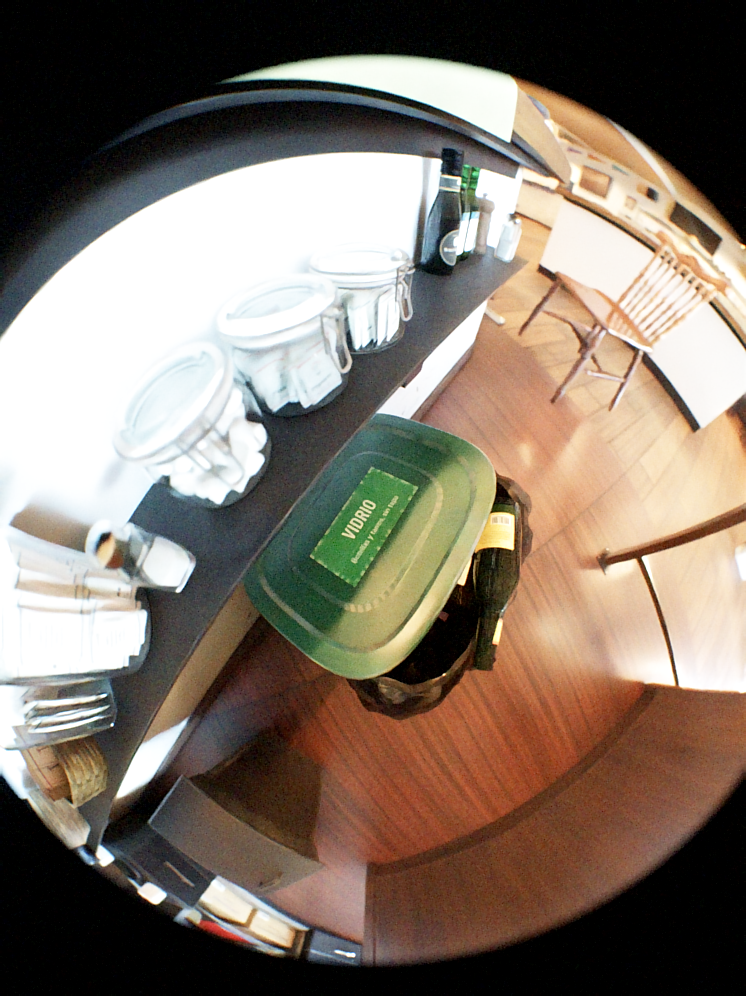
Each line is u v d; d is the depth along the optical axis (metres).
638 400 1.089
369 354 0.254
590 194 1.381
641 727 0.440
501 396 1.025
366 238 0.228
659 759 0.254
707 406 0.843
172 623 0.170
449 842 0.457
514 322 1.233
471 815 0.509
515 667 0.698
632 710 0.567
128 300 0.096
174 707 0.453
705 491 0.901
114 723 0.130
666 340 0.938
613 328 0.604
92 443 0.132
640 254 0.662
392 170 0.151
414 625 0.281
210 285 0.144
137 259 0.078
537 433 0.968
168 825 0.185
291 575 0.344
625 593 0.752
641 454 0.958
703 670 0.557
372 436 0.412
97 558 0.100
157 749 0.435
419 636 0.275
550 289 0.836
